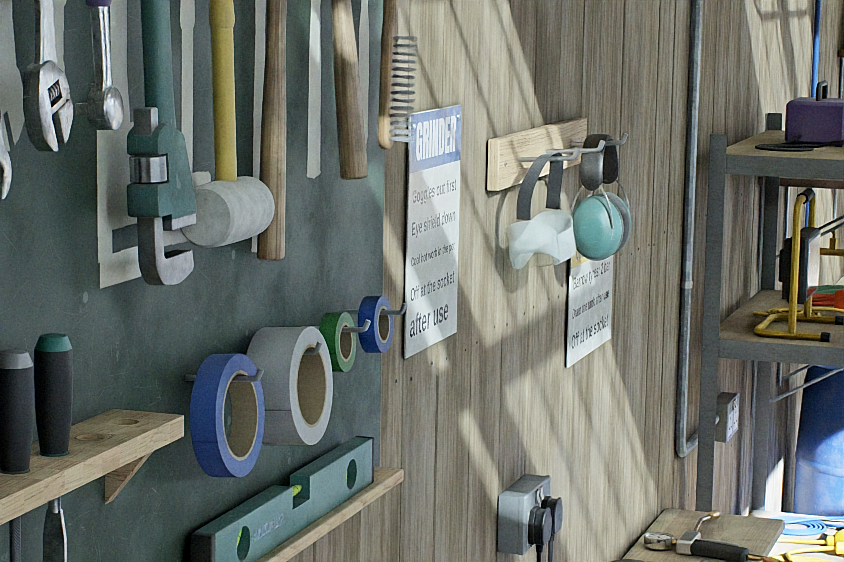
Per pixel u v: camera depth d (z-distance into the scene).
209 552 1.956
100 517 1.806
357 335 2.398
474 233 2.890
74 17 1.704
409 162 2.585
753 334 4.457
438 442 2.792
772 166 4.318
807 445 5.801
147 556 1.901
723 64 4.618
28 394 1.572
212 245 1.877
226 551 1.988
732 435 5.046
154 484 1.905
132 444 1.703
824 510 5.750
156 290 1.883
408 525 2.697
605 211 3.228
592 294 3.549
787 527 5.018
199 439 1.899
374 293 2.445
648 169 3.948
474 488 2.969
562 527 3.482
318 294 2.271
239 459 1.939
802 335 4.396
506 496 3.085
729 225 4.817
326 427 2.117
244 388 1.976
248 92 2.054
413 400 2.684
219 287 2.017
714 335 4.399
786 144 4.548
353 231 2.364
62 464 1.611
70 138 1.710
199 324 1.978
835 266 6.734
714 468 4.832
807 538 4.924
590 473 3.653
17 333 1.648
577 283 3.443
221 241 1.874
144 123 1.746
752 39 4.958
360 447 2.332
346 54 2.191
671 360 4.268
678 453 4.361
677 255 4.258
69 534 1.753
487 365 2.993
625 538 3.956
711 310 4.394
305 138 2.206
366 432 2.449
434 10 2.664
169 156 1.764
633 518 4.020
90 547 1.792
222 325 2.029
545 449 3.340
